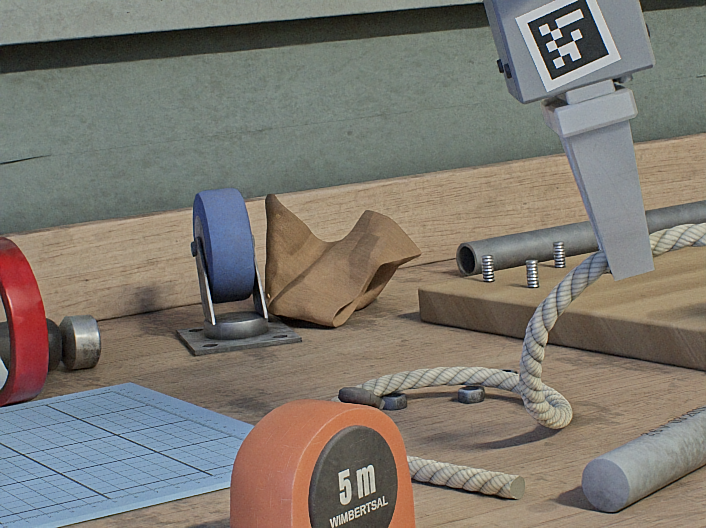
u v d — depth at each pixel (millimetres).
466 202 1410
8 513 764
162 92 1304
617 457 701
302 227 1209
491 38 1449
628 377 939
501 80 1458
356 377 997
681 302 1010
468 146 1446
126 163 1294
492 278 1137
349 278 1167
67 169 1271
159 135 1306
